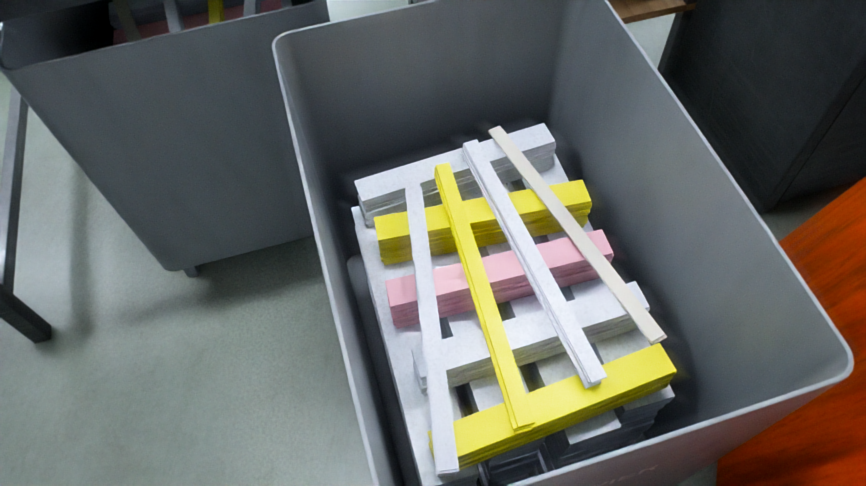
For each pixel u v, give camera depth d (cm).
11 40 98.2
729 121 160.7
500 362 87.3
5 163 152.3
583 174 118.8
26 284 155.9
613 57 96.9
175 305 151.4
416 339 100.2
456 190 103.3
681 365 99.6
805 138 136.4
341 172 120.9
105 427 135.9
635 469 72.2
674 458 74.4
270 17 96.8
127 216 124.5
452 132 120.7
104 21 149.0
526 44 108.4
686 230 88.9
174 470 130.6
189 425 135.6
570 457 100.1
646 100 90.7
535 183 104.3
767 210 158.5
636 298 92.4
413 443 91.5
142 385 140.8
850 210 91.5
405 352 99.1
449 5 97.6
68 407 138.5
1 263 136.7
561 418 85.8
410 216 99.3
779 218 159.2
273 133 117.3
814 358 69.4
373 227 111.9
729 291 82.2
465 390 102.5
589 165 115.2
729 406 88.7
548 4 102.8
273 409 137.0
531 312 102.1
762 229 72.9
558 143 127.0
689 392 99.2
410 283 96.5
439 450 79.9
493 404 94.2
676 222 90.9
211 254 142.6
